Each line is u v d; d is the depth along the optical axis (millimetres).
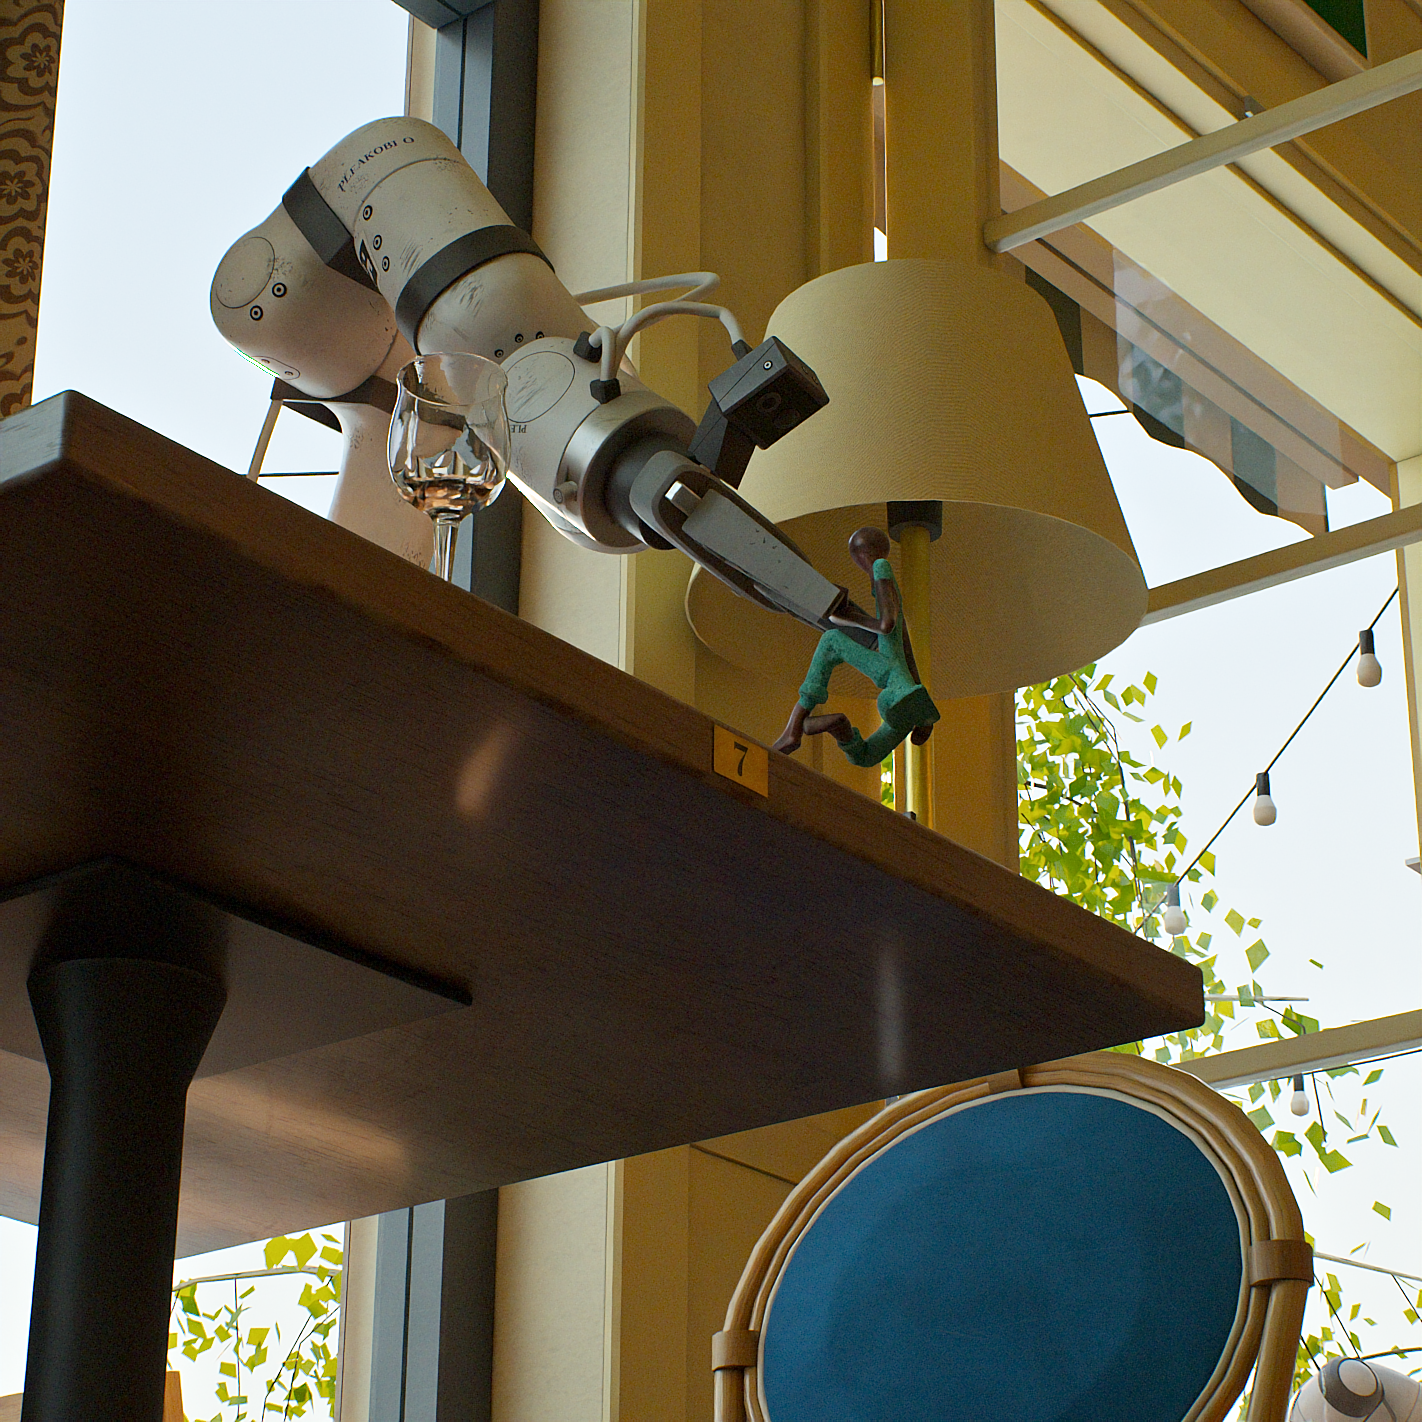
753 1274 2206
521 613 2683
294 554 1198
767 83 2970
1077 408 2546
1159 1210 2038
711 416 1701
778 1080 1694
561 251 2794
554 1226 2452
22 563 1187
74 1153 1509
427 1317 2425
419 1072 1689
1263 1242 1980
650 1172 2451
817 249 2942
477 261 1789
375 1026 1608
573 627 2641
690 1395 2435
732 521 1628
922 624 2545
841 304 2546
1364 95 2776
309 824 1400
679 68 2838
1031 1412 2016
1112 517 2492
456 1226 2449
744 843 1413
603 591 2633
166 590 1205
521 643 1284
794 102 2997
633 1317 2399
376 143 1876
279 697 1286
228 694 1285
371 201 1858
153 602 1214
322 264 1894
